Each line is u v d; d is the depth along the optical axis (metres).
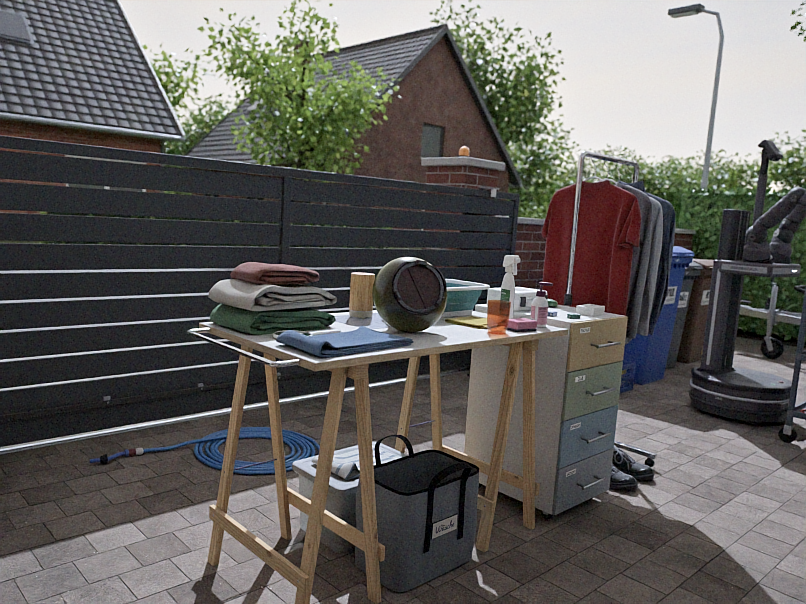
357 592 2.001
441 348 1.911
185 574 2.042
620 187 2.943
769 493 2.979
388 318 2.052
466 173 4.859
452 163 4.882
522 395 2.581
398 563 1.988
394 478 2.242
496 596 2.025
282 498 2.255
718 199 7.733
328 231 3.958
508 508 2.655
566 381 2.433
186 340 3.426
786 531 2.601
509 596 2.030
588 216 2.949
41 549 2.133
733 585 2.175
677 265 4.944
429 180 5.111
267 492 2.665
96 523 2.325
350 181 4.003
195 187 3.344
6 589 1.906
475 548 2.313
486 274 5.047
